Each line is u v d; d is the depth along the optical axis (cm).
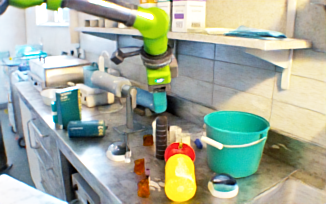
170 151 92.3
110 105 164.5
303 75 91.0
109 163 99.2
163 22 54.1
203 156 105.3
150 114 148.5
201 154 106.9
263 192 83.0
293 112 96.4
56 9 47.0
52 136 137.8
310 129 92.0
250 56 107.4
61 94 124.2
